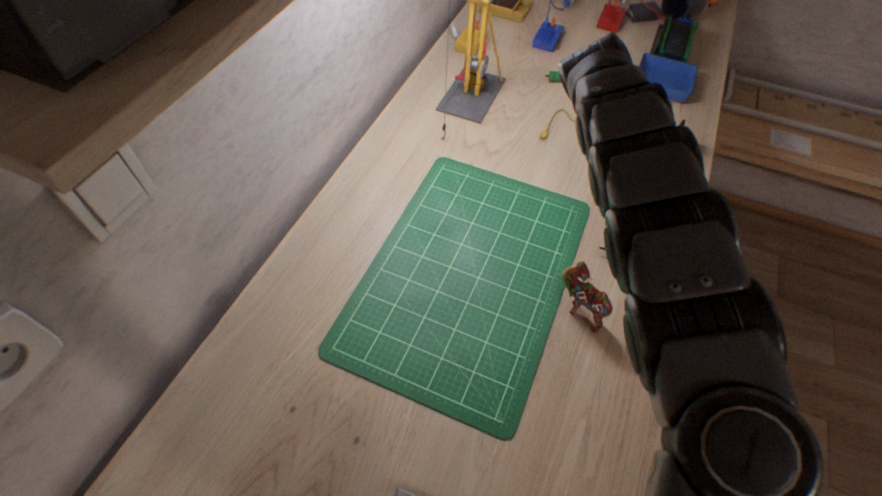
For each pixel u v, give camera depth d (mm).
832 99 1461
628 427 660
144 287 606
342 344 719
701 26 1236
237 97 643
